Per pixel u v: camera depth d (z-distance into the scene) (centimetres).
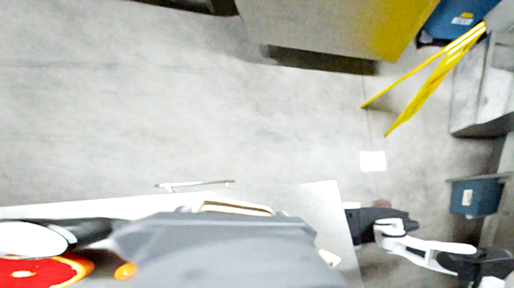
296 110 95.8
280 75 87.1
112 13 63.9
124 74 70.9
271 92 88.9
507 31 95.7
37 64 63.4
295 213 39.3
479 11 83.7
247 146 95.7
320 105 98.5
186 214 10.3
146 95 75.4
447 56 60.1
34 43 61.4
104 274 32.2
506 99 134.1
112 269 32.3
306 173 112.8
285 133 98.9
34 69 63.7
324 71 92.2
